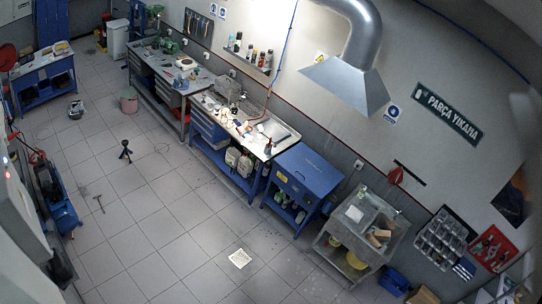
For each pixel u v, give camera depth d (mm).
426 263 2823
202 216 3504
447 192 2386
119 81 5185
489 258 2094
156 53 4416
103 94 4805
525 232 1738
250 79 3753
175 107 4212
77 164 3577
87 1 5824
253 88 3783
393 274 3227
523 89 1480
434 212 2566
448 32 1838
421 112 2333
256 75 3648
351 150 3085
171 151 4170
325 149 3344
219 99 3816
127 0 5428
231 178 3826
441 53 1969
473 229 2244
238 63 3787
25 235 1184
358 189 3130
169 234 3216
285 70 3289
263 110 3793
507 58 1509
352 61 2005
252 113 3615
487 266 2157
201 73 4178
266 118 3654
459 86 1960
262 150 3276
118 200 3363
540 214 215
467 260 2361
